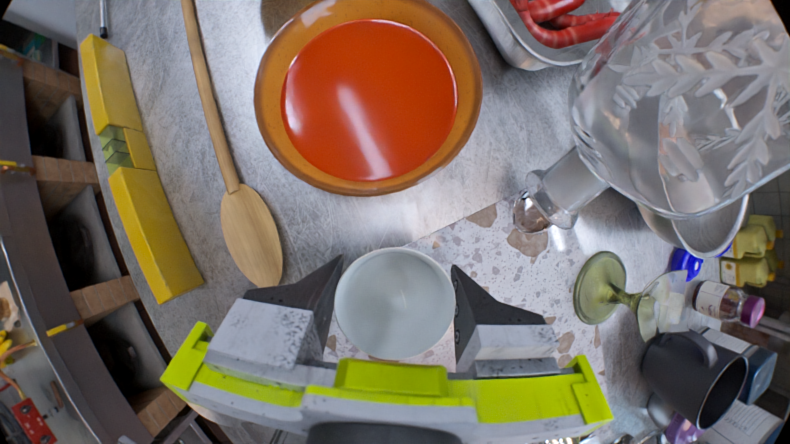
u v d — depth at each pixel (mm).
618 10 188
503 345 93
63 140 904
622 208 207
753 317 144
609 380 224
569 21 175
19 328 491
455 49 152
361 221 207
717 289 187
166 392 943
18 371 510
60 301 631
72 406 516
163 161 200
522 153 203
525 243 207
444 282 144
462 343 117
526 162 203
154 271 164
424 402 65
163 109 196
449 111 167
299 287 120
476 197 206
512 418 76
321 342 119
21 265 515
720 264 937
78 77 993
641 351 222
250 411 73
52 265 642
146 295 211
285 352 85
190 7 179
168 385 75
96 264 965
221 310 212
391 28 162
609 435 230
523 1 161
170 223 196
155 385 1024
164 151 200
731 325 908
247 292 110
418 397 67
